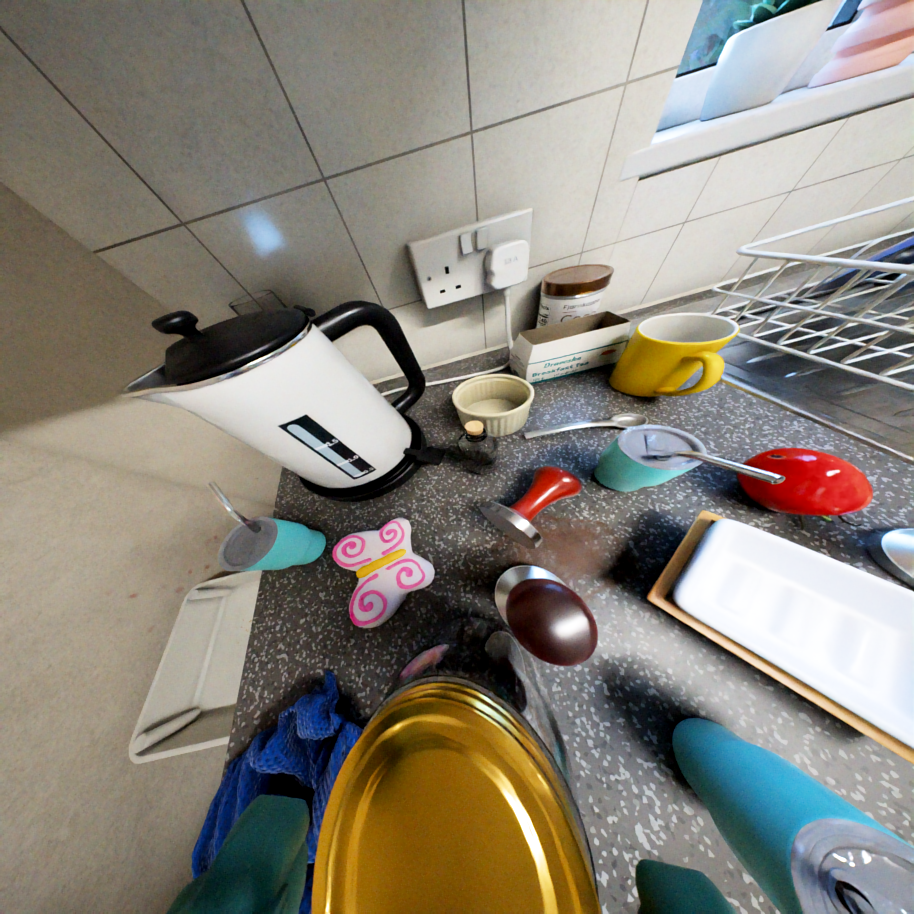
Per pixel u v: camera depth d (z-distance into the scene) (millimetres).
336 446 207
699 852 114
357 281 309
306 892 116
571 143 244
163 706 414
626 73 214
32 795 308
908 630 129
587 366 344
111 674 403
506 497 252
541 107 220
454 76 197
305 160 217
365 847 65
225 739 353
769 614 146
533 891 56
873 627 133
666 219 325
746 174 300
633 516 215
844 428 224
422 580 205
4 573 356
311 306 323
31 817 302
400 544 231
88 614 408
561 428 280
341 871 63
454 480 279
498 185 259
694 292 437
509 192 266
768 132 269
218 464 595
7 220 215
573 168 261
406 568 212
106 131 185
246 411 157
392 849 64
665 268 387
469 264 294
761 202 332
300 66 179
